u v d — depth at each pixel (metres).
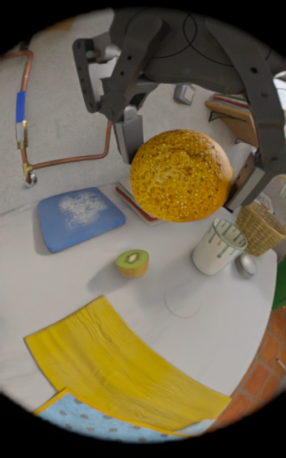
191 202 0.068
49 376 0.055
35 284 0.154
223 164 0.064
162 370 0.098
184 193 0.067
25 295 0.133
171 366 0.104
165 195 0.071
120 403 0.050
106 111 0.059
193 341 0.137
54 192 0.337
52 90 0.144
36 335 0.095
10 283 0.134
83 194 0.338
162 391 0.070
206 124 0.525
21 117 0.122
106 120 0.290
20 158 0.207
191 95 0.315
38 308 0.128
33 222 0.247
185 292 0.204
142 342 0.131
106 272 0.208
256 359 0.458
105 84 0.054
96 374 0.082
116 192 0.412
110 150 0.368
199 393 0.061
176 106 0.367
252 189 0.051
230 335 0.139
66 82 0.148
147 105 0.316
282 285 0.769
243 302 0.191
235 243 0.225
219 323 0.160
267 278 0.244
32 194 0.288
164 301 0.187
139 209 0.334
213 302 0.192
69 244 0.218
